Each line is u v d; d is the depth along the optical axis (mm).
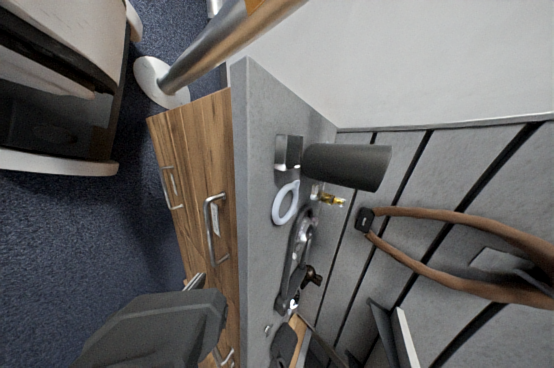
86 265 574
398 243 378
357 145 193
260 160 149
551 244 243
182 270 912
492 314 316
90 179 518
